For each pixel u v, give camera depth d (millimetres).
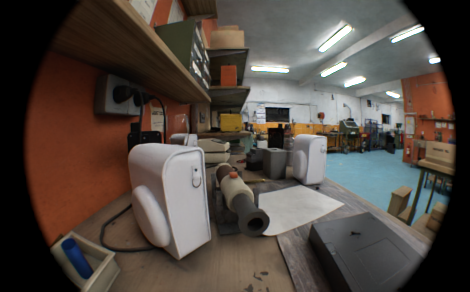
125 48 182
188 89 542
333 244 129
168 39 421
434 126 1837
